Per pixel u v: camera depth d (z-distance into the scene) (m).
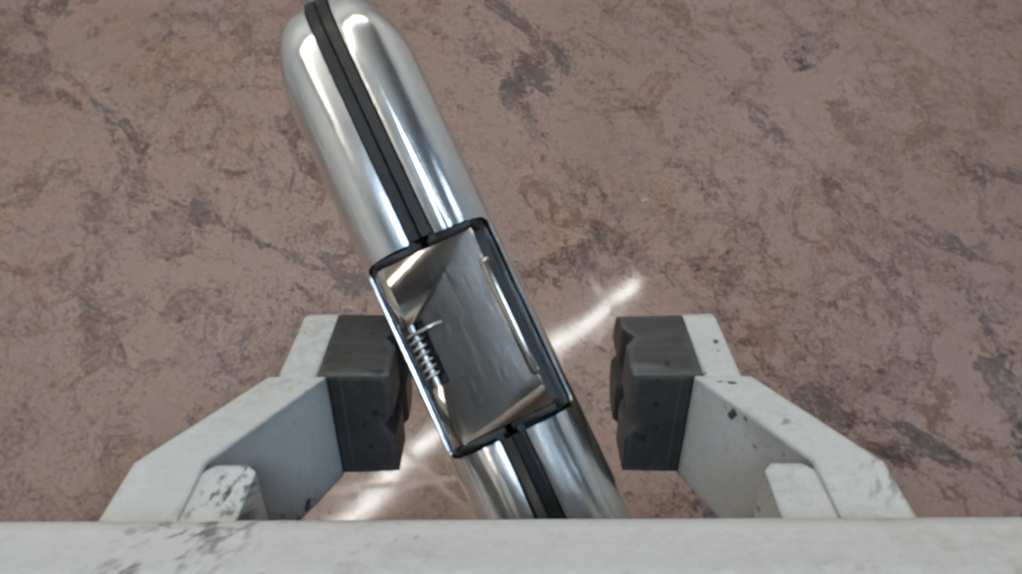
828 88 0.457
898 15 0.489
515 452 0.092
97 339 0.367
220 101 0.442
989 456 0.348
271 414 0.086
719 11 0.487
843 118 0.445
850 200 0.417
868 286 0.391
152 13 0.475
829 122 0.444
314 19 0.097
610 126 0.439
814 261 0.397
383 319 0.105
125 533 0.062
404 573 0.058
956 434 0.353
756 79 0.459
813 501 0.074
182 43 0.463
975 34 0.482
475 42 0.469
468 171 0.101
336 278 0.386
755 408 0.088
